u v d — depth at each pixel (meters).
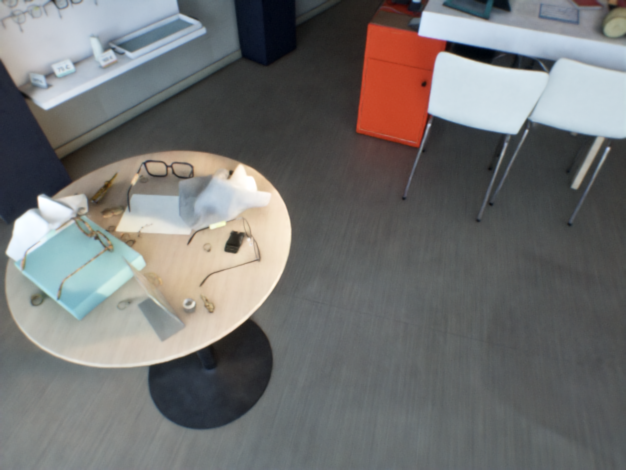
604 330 1.683
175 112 2.618
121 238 0.963
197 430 1.406
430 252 1.927
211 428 1.408
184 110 2.634
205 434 1.398
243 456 1.357
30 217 0.909
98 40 2.000
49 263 0.868
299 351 1.597
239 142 2.433
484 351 1.613
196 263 0.925
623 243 1.988
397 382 1.527
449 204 2.135
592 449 1.393
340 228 2.012
